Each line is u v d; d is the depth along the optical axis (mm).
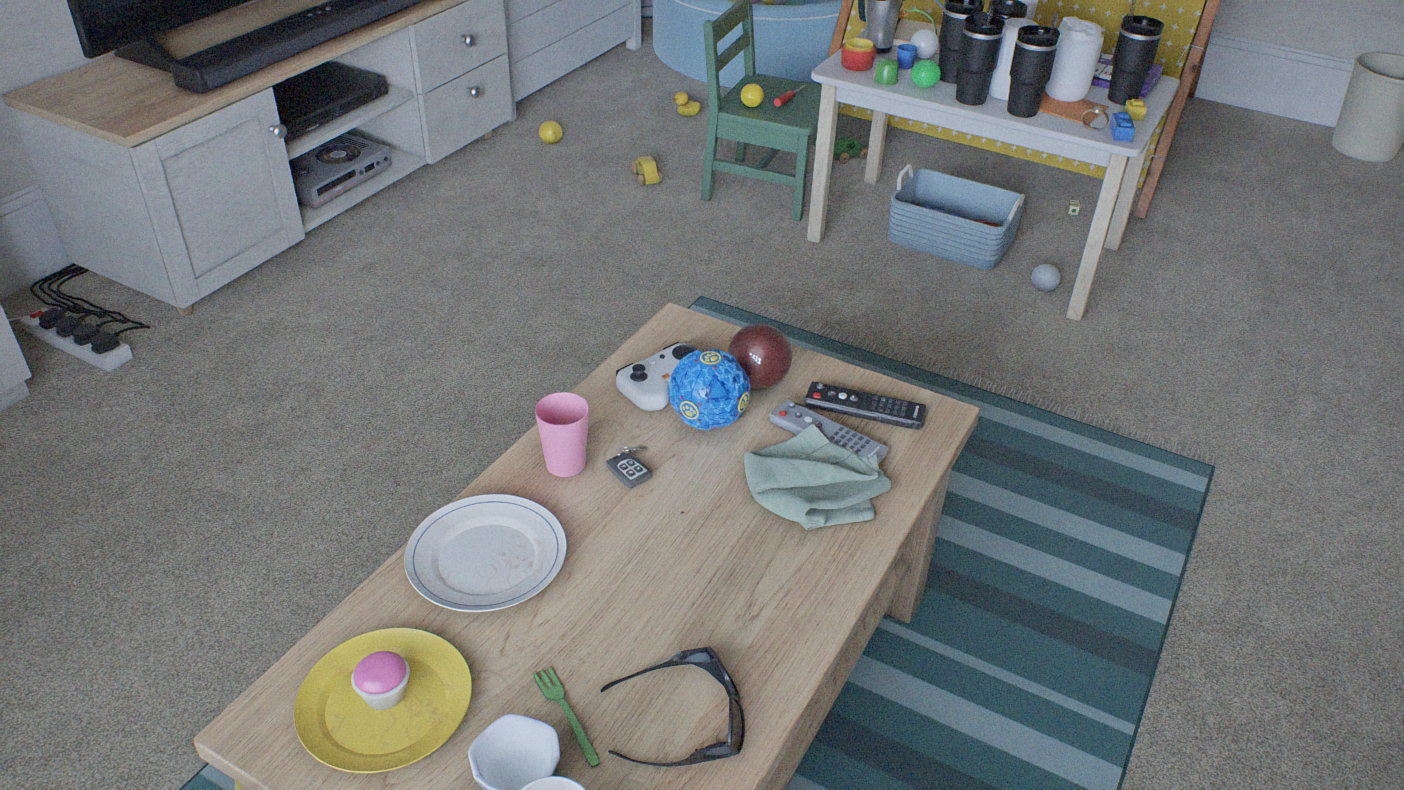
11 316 2532
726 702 1230
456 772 1151
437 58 2933
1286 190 3216
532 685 1240
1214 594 1960
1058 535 2058
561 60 3567
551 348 2491
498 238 2868
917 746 1689
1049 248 2908
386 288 2667
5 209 2529
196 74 2334
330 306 2599
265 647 1809
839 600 1352
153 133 2254
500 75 3192
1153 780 1659
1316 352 2565
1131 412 2367
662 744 1185
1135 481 2183
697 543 1422
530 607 1330
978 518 2088
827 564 1399
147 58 2476
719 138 3379
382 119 3052
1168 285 2780
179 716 1700
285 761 1154
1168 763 1683
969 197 2943
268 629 1839
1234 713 1759
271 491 2100
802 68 3641
